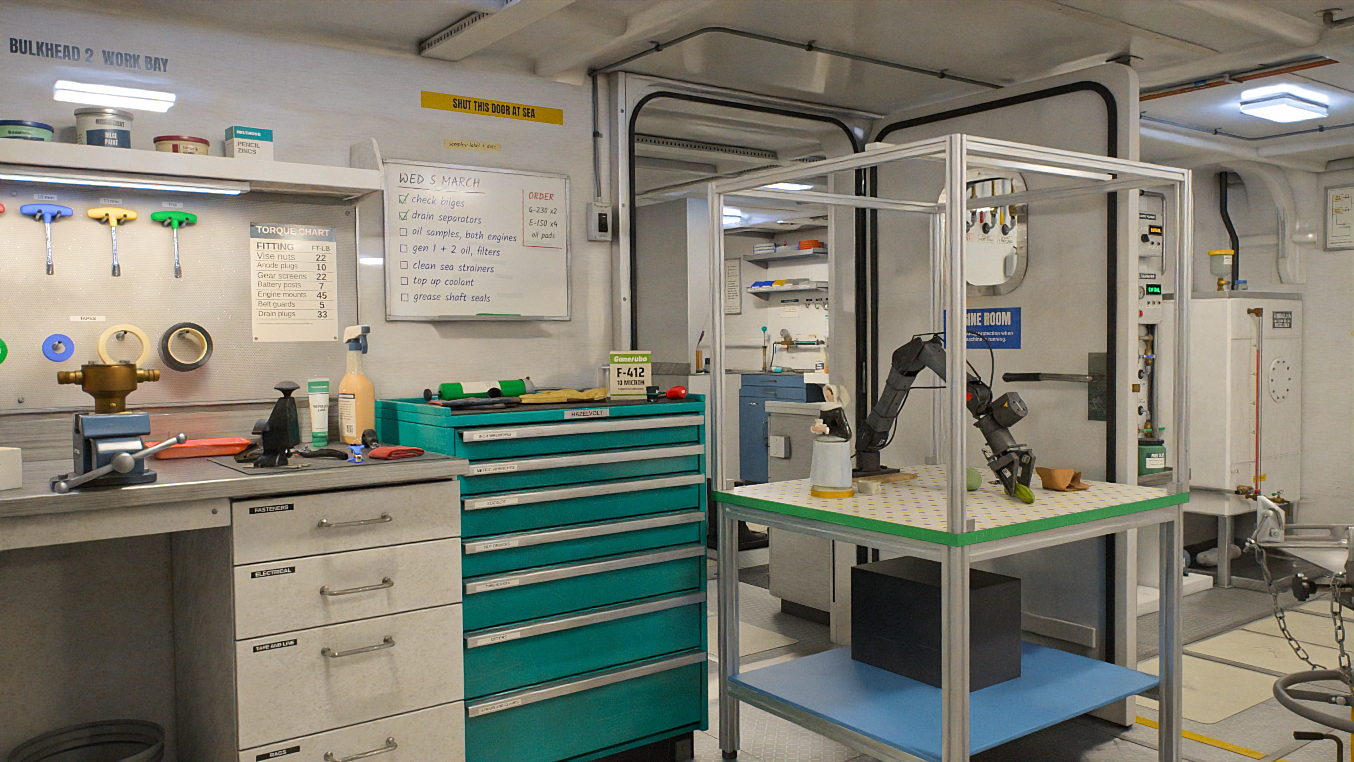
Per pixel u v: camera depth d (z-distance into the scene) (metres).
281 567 2.080
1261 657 3.726
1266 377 4.903
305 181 2.457
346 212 2.698
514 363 3.017
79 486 1.866
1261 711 3.204
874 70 3.186
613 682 2.652
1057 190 3.008
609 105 3.186
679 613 2.812
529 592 2.543
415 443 2.541
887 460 3.768
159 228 2.444
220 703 2.141
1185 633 4.039
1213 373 4.750
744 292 8.491
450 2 2.382
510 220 2.989
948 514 2.230
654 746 2.821
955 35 2.822
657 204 6.042
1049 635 3.244
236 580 2.030
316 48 2.665
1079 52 3.009
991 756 2.888
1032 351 3.274
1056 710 2.581
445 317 2.817
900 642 2.856
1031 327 3.274
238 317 2.552
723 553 2.870
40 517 1.835
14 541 1.813
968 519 2.236
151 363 2.441
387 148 2.781
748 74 3.216
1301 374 5.152
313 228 2.652
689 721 2.841
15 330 2.297
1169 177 2.662
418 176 2.824
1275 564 5.046
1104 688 2.736
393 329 2.802
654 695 2.770
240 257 2.551
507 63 2.973
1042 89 3.216
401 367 2.818
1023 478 2.698
